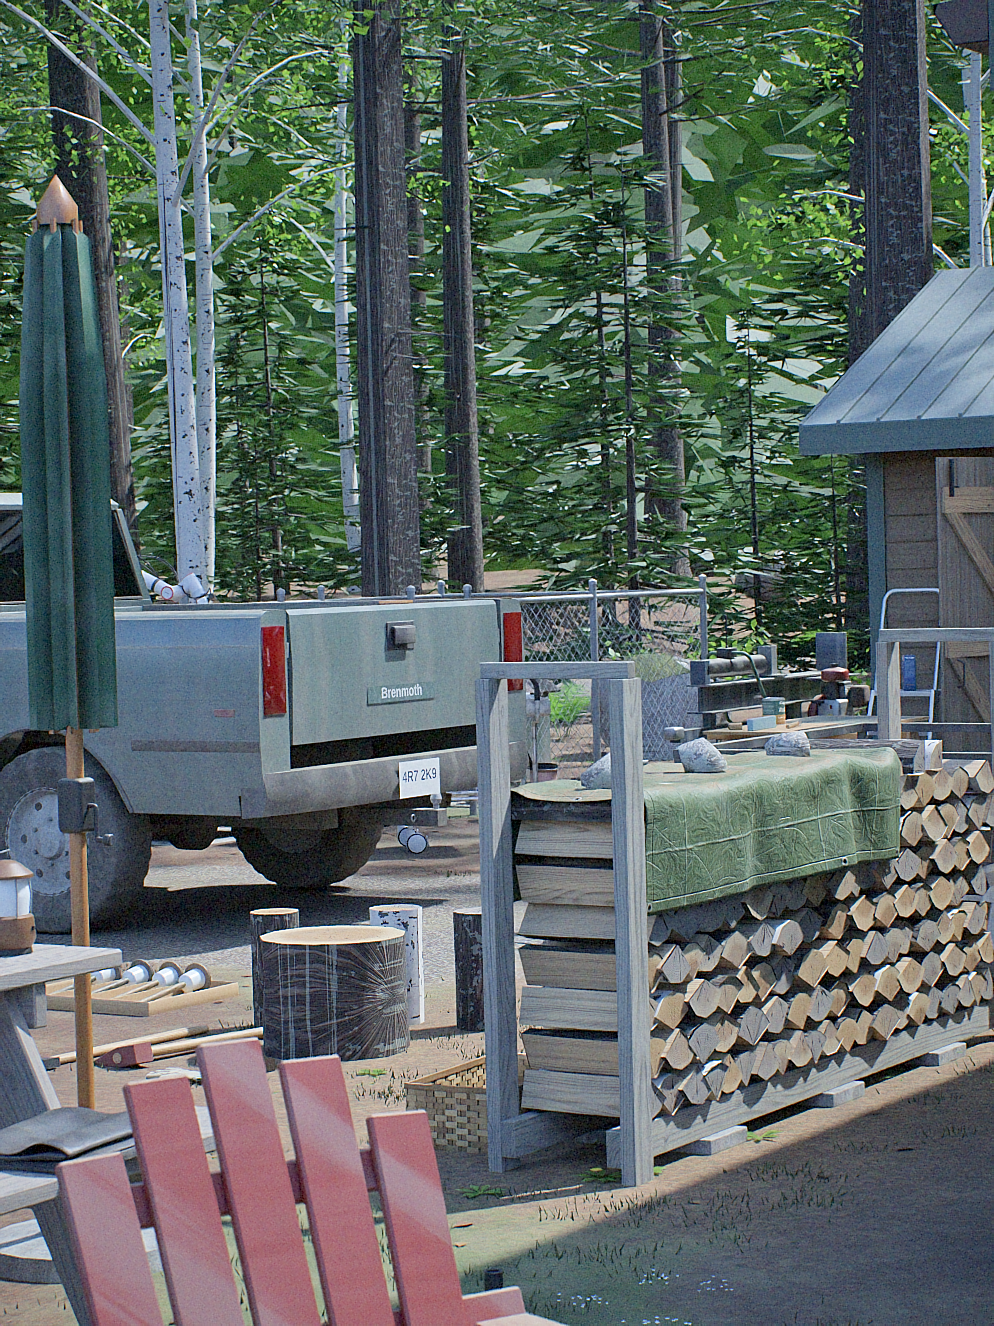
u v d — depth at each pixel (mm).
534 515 39541
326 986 9012
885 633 9267
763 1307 5956
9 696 12353
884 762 8316
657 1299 6043
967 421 15172
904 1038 8519
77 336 6445
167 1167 3621
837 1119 7887
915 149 20940
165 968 10486
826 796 7983
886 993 8364
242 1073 3720
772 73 43463
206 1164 3648
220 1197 3660
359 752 12655
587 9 43613
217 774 11801
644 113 42632
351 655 12193
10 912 6021
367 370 22580
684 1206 6891
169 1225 3593
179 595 16860
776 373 46760
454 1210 6916
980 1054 8829
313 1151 3728
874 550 15795
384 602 13030
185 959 11444
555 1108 7369
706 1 45630
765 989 7784
